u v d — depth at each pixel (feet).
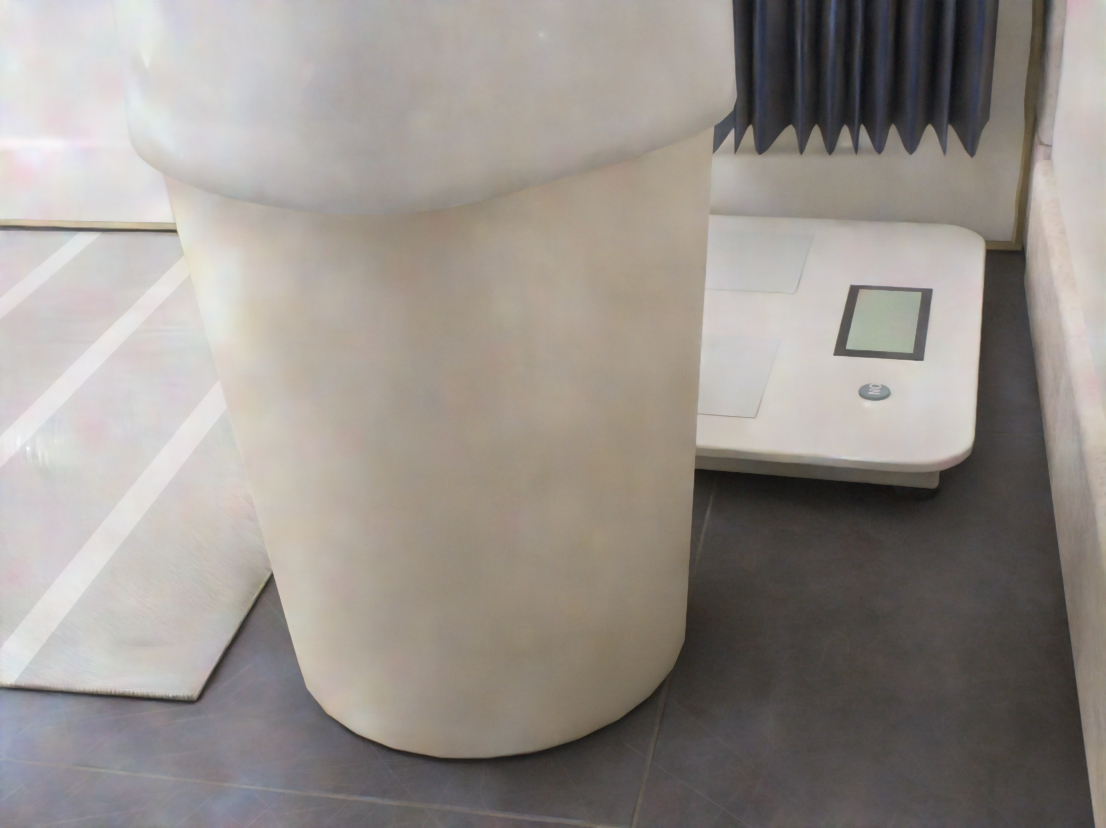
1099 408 2.026
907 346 2.578
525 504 1.657
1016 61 2.977
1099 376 2.066
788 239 3.037
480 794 1.818
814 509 2.329
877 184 3.163
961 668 1.968
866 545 2.233
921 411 2.381
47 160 3.582
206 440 2.627
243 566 2.268
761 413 2.409
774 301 2.783
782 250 2.989
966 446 2.279
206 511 2.416
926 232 3.027
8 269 3.406
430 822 1.781
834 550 2.227
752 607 2.116
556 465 1.644
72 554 2.329
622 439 1.680
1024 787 1.769
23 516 2.440
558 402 1.602
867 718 1.894
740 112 2.981
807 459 2.293
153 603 2.197
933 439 2.301
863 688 1.946
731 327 2.697
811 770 1.818
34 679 2.055
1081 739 1.835
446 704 1.811
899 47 2.961
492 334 1.532
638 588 1.821
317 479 1.675
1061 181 2.681
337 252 1.485
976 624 2.049
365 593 1.743
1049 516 2.270
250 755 1.909
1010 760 1.810
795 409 2.414
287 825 1.793
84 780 1.887
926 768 1.808
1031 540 2.217
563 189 1.474
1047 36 2.817
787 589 2.148
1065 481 2.148
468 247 1.475
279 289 1.542
